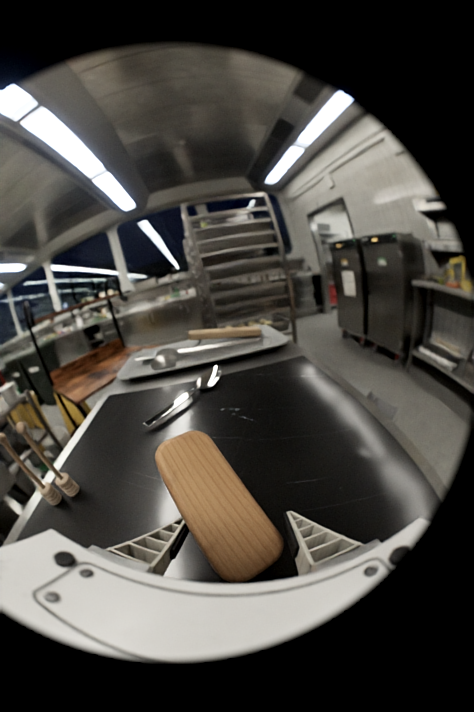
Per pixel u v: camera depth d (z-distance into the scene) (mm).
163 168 2168
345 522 58
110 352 1256
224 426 230
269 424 204
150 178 2417
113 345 1276
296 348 369
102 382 799
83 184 1910
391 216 675
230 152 1795
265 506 111
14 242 2597
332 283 2909
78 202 2459
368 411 139
